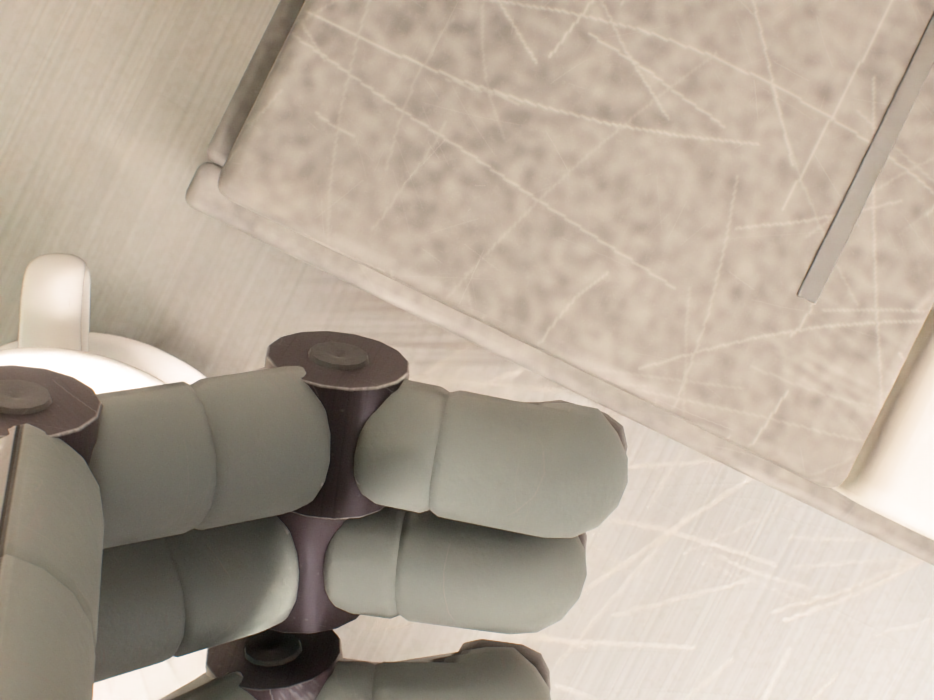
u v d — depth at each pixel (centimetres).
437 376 57.4
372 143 37.3
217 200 46.1
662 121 37.6
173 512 17.3
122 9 55.9
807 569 58.7
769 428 38.3
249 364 57.0
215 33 56.1
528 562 19.3
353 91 37.2
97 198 56.3
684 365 38.1
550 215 37.7
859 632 58.9
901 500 39.1
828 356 38.3
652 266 37.9
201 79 56.2
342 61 37.1
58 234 56.3
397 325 57.2
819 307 38.2
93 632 14.7
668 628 58.5
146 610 18.4
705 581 58.5
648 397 38.2
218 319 56.8
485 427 18.2
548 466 18.1
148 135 56.2
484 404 18.4
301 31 37.1
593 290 37.8
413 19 37.2
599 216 37.7
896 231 38.1
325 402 18.2
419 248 37.5
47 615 13.8
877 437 39.4
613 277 37.8
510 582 19.3
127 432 17.0
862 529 48.0
